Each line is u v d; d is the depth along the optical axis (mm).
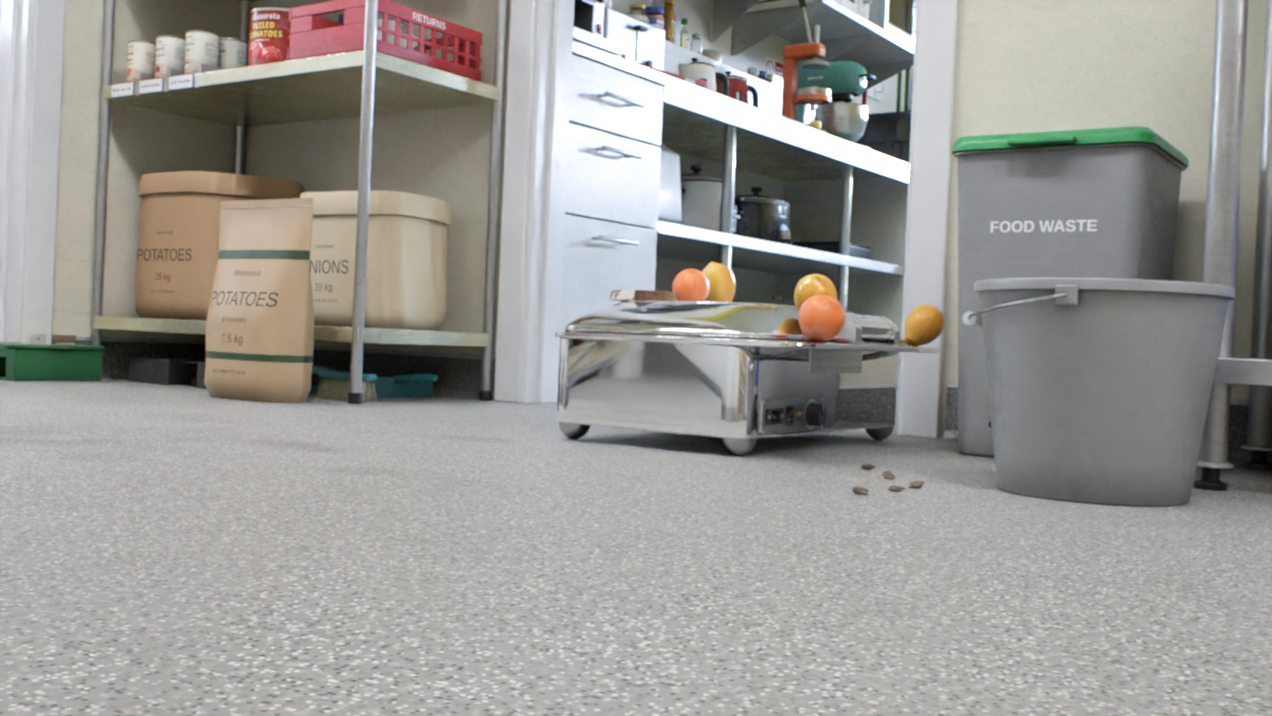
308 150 3326
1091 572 937
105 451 1475
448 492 1238
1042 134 1873
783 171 5037
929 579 880
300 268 2507
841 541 1034
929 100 2317
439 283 2815
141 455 1449
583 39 3208
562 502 1200
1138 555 1028
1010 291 1413
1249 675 647
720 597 787
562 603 749
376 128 3180
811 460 1752
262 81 2793
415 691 554
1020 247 1897
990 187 1922
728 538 1024
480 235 2970
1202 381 1378
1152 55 2109
